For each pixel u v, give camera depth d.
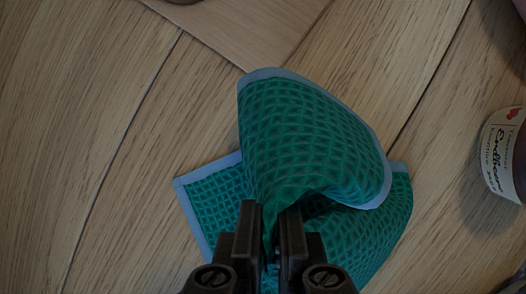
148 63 0.259
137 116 0.265
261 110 0.154
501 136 0.182
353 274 0.177
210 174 0.257
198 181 0.259
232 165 0.253
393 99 0.233
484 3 0.209
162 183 0.268
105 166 0.275
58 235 0.294
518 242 0.225
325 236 0.149
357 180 0.128
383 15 0.226
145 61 0.259
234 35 0.238
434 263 0.240
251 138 0.151
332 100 0.170
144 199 0.272
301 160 0.127
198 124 0.257
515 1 0.180
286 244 0.095
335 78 0.238
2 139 0.297
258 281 0.091
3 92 0.290
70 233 0.291
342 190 0.128
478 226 0.231
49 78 0.277
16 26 0.280
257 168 0.139
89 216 0.285
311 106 0.154
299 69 0.241
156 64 0.258
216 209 0.259
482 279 0.234
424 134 0.232
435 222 0.237
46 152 0.286
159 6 0.244
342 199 0.137
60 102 0.277
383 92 0.233
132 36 0.258
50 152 0.285
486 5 0.209
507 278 0.229
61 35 0.270
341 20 0.232
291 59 0.241
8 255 0.316
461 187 0.230
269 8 0.231
